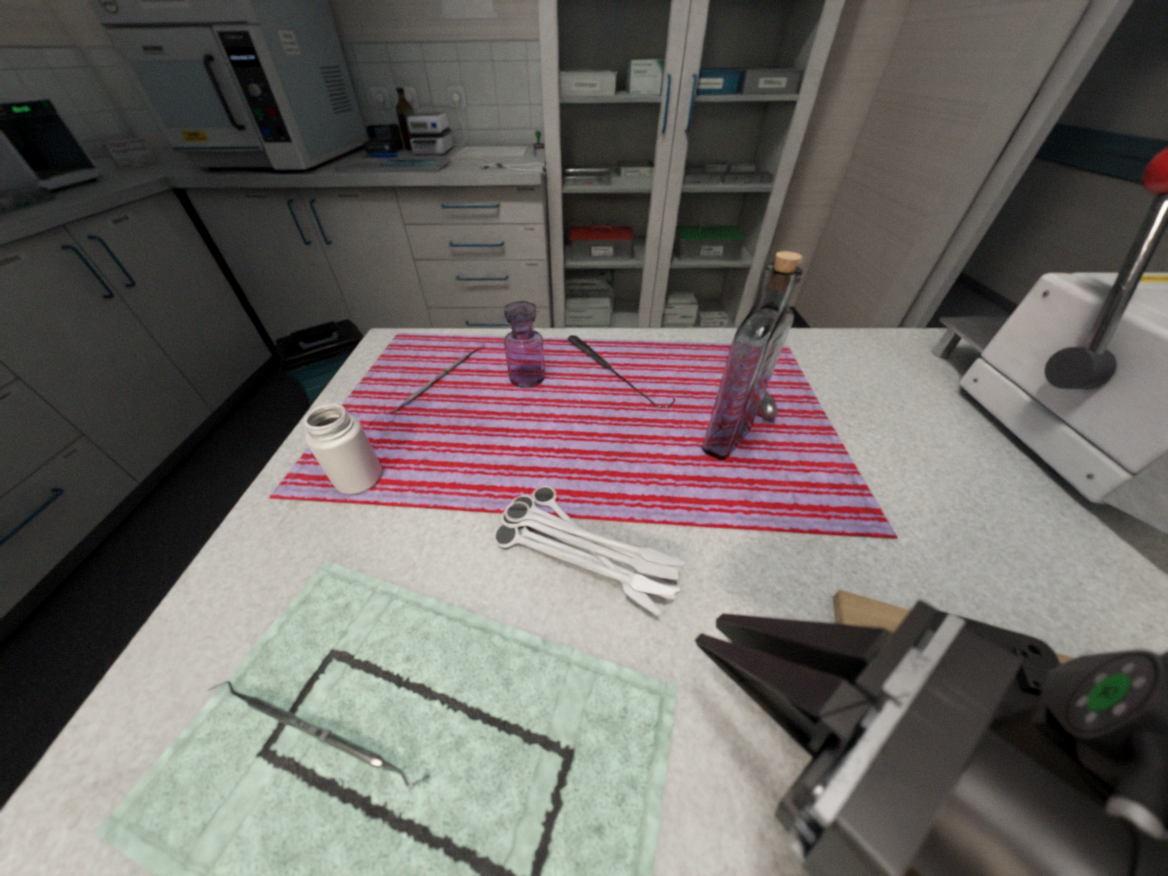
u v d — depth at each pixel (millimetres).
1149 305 372
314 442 371
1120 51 2036
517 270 1805
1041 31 1197
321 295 1902
